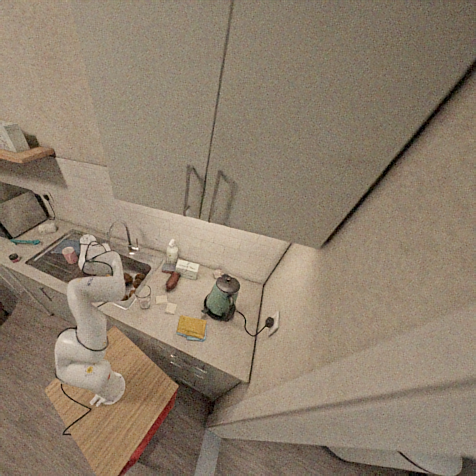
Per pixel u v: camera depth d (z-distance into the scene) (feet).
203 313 3.210
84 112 3.025
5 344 5.927
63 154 3.814
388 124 1.171
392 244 1.084
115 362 2.946
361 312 1.132
